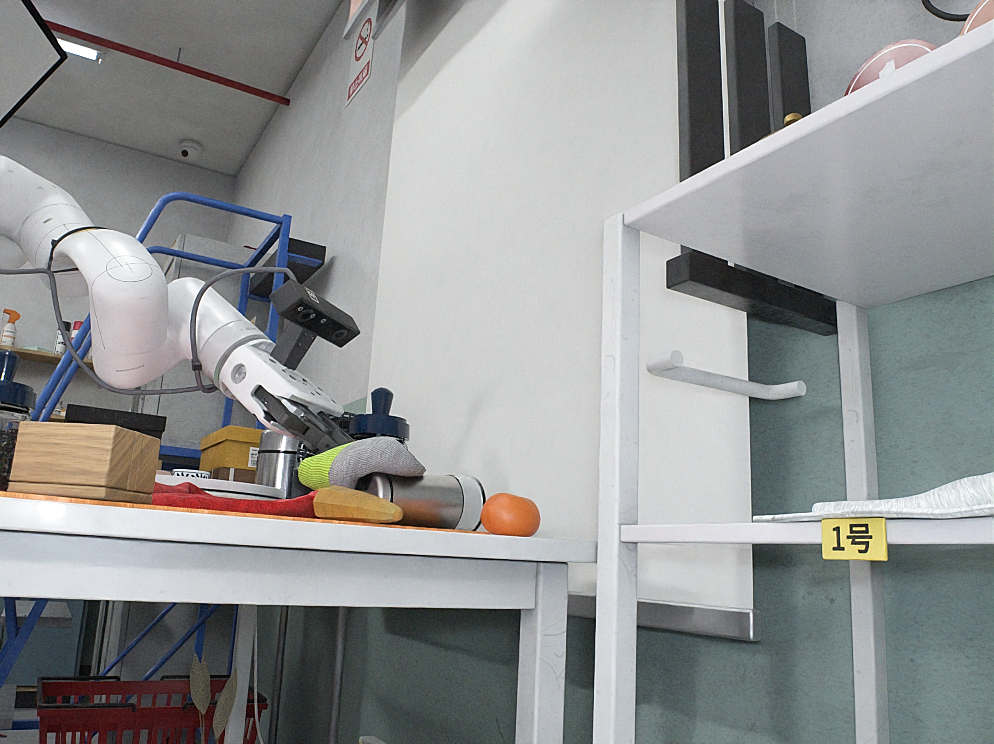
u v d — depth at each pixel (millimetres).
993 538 322
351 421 848
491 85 1437
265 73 3407
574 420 1034
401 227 1717
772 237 595
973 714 619
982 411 657
